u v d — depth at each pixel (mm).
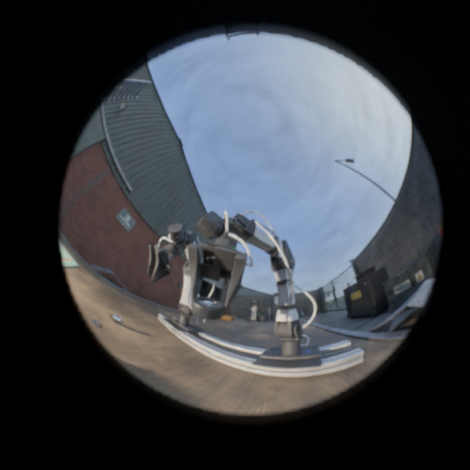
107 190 993
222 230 307
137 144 1589
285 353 160
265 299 6862
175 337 232
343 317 1716
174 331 275
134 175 1840
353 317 1195
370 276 1120
